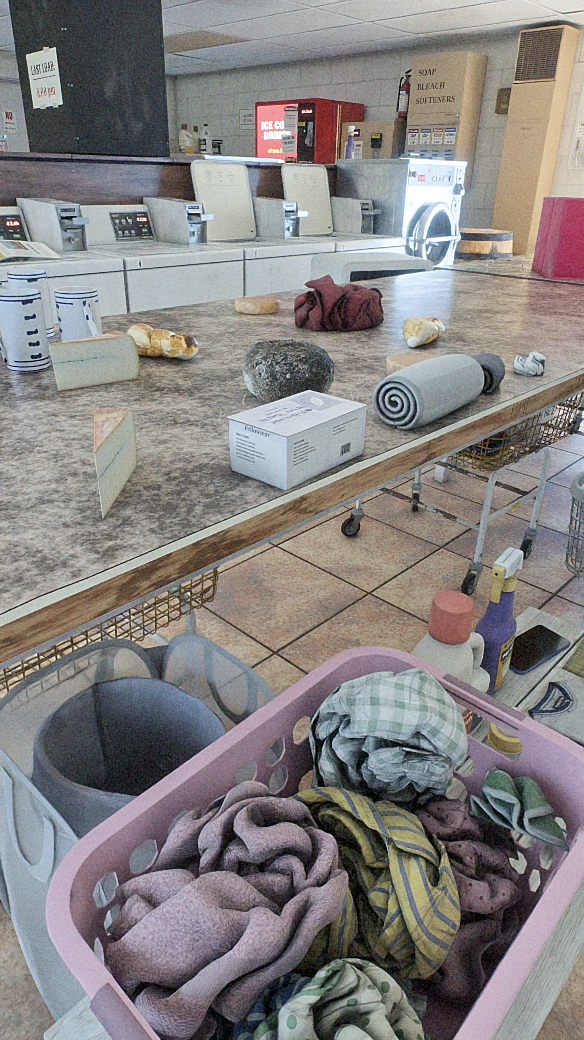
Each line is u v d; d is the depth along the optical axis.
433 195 4.292
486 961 0.735
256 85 7.013
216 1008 0.543
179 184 3.610
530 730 0.729
